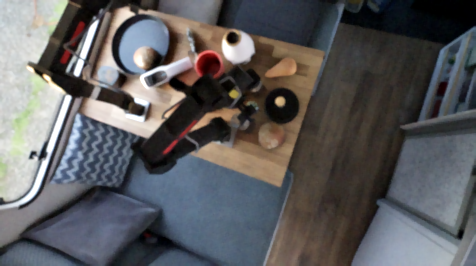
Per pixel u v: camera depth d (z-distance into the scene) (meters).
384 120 1.691
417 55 1.688
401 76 1.696
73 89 0.736
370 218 1.653
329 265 1.676
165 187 1.359
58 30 0.675
